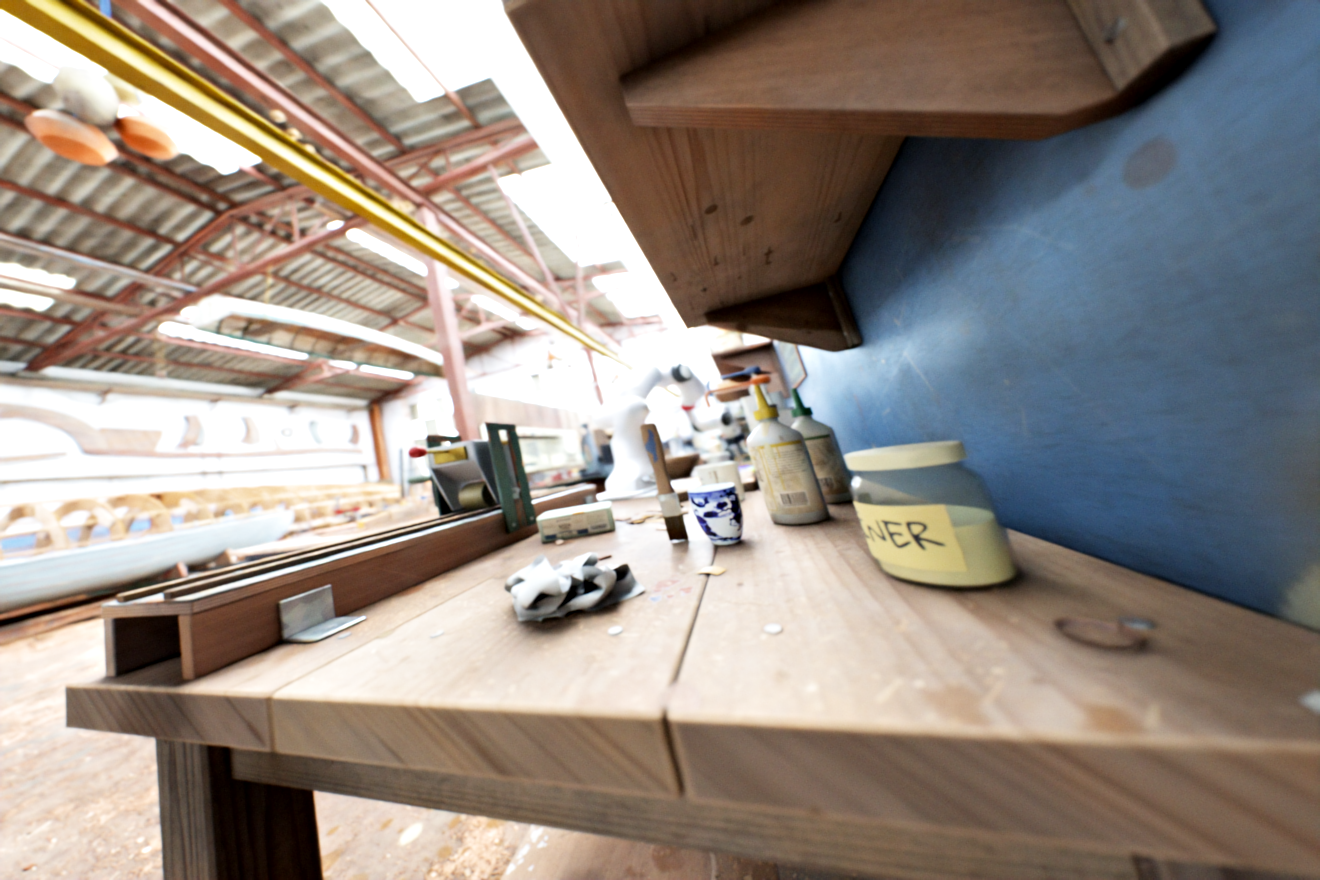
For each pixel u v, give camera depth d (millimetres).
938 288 369
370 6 2796
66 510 5531
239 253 6028
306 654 274
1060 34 177
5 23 2996
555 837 584
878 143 345
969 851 158
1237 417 176
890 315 485
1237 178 153
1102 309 221
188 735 241
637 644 212
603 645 217
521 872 540
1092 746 112
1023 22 182
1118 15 160
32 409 6732
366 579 382
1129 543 251
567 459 5407
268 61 3292
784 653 181
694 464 1509
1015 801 117
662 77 239
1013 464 341
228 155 4306
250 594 296
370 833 825
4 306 5671
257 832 303
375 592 387
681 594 276
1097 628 163
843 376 768
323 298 7542
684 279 556
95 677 295
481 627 273
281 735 216
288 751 213
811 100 210
